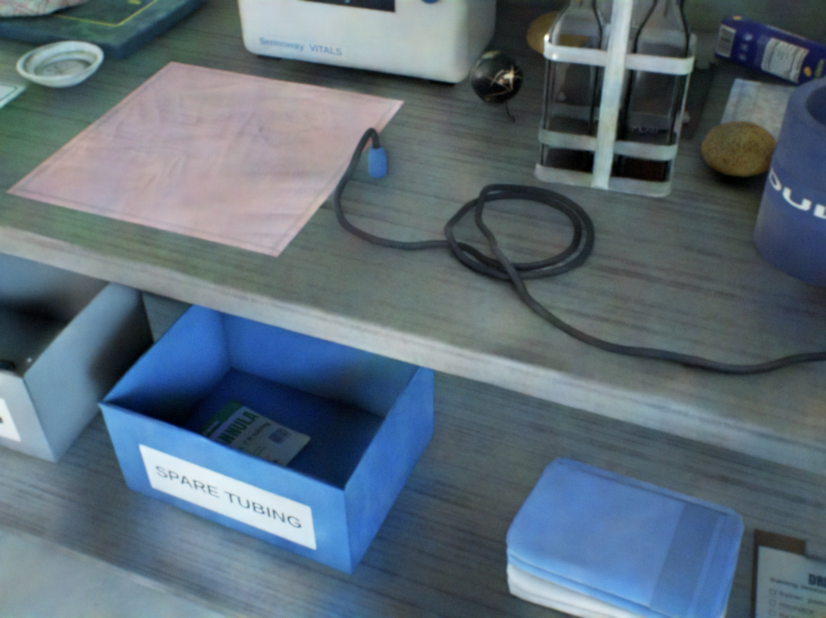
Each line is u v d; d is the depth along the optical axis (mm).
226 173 951
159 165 965
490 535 1424
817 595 1332
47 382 1480
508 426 1592
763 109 1025
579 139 893
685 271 820
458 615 1323
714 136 926
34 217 899
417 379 1420
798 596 1331
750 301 788
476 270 821
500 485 1497
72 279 1718
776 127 995
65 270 1708
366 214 894
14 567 1659
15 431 1525
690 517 1333
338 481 1503
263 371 1670
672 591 1233
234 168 958
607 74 841
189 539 1428
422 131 1010
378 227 877
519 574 1324
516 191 916
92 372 1588
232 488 1365
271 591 1357
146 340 1726
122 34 1162
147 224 886
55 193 928
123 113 1049
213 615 1581
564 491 1388
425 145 988
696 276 815
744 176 933
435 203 906
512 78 989
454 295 800
